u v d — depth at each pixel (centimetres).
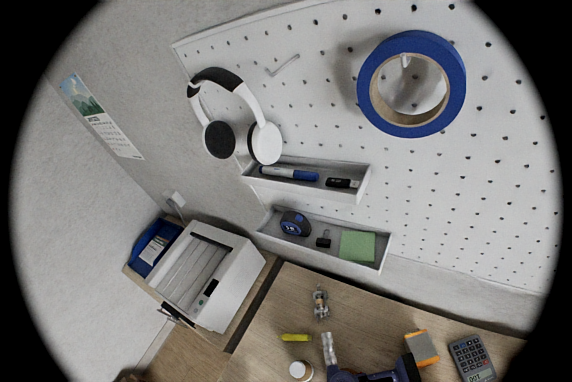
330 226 61.0
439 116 24.1
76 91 82.4
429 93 27.6
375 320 78.0
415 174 37.9
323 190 40.4
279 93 38.8
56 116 98.3
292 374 65.8
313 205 59.7
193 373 152.8
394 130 28.0
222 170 74.4
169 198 114.8
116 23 45.6
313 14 26.9
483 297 58.2
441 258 50.8
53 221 105.9
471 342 63.1
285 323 86.6
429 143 32.6
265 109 43.0
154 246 139.8
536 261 36.9
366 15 24.4
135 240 145.5
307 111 38.9
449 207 39.3
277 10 28.2
